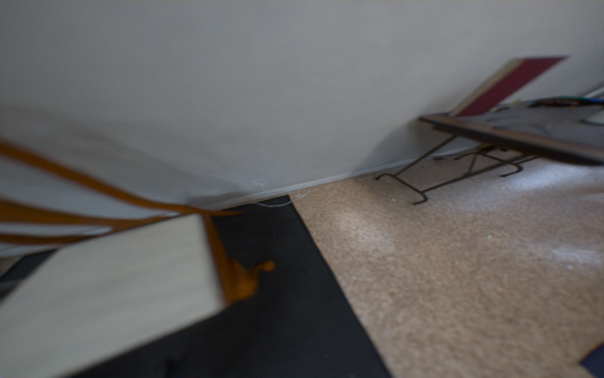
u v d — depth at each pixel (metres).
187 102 0.307
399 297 0.550
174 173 0.514
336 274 0.618
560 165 1.203
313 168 0.826
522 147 0.391
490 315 0.504
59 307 0.283
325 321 0.501
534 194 0.952
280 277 0.611
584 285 0.562
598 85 0.887
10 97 0.227
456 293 0.555
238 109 0.356
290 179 0.882
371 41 0.299
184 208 0.441
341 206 0.920
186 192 0.666
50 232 0.652
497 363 0.423
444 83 0.479
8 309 0.287
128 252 0.367
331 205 0.929
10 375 0.223
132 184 0.505
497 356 0.433
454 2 0.277
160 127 0.342
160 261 0.348
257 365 0.430
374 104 0.477
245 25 0.227
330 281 0.594
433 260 0.650
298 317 0.511
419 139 0.875
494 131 0.416
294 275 0.616
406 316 0.508
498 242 0.706
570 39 0.456
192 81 0.275
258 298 0.557
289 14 0.229
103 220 0.363
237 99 0.332
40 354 0.238
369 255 0.676
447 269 0.620
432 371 0.415
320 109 0.431
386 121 0.591
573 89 0.834
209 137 0.410
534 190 0.981
